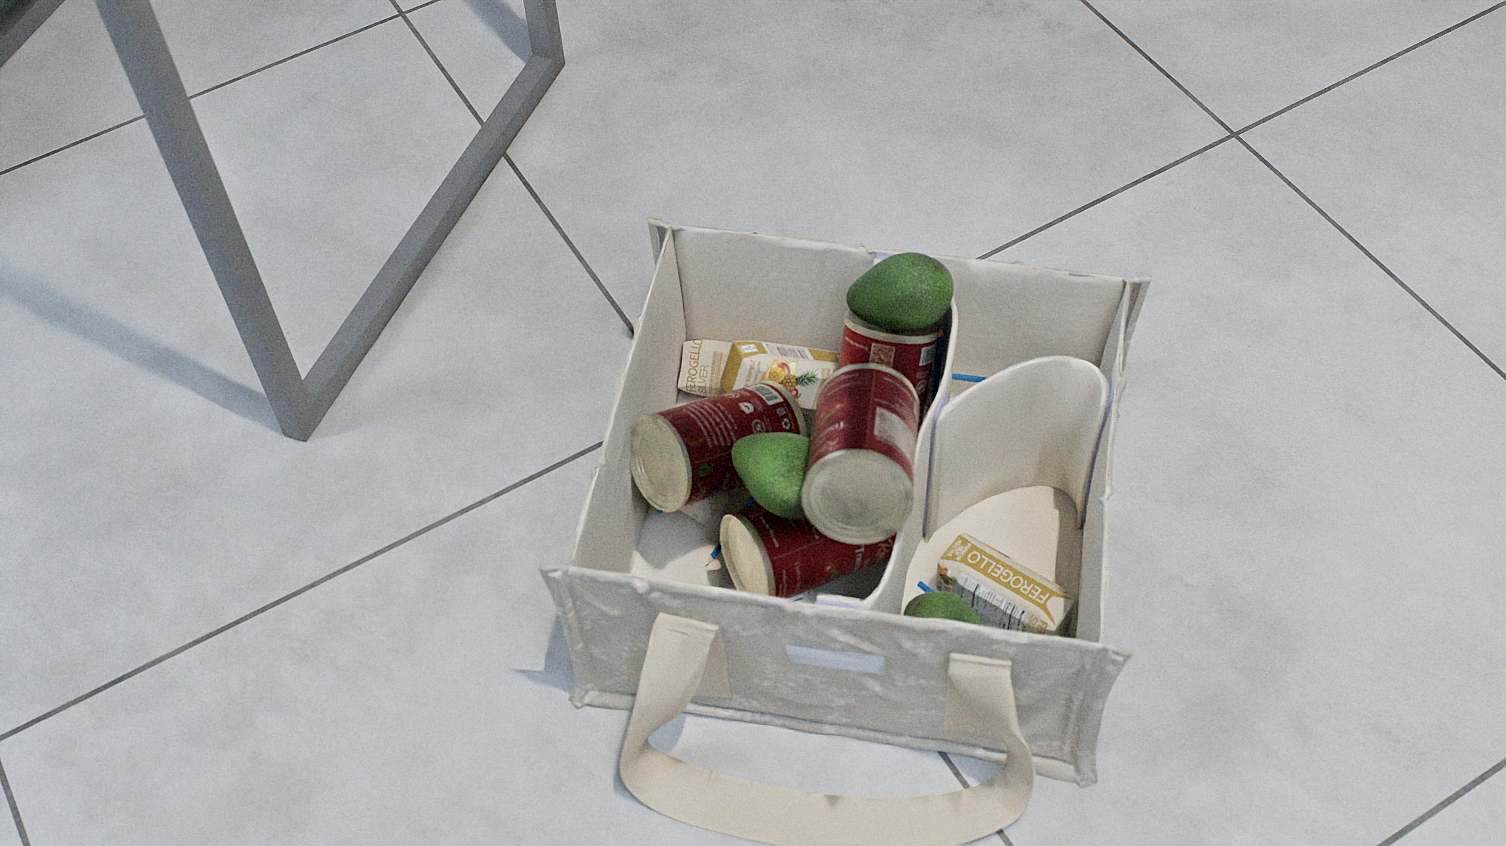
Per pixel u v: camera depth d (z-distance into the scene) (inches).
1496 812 45.67
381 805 46.88
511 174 61.71
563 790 46.99
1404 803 45.92
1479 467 52.54
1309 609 49.69
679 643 43.88
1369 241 58.41
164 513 53.08
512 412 55.07
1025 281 49.20
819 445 42.77
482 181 61.17
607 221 60.12
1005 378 46.87
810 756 47.37
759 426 47.82
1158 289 57.38
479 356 56.54
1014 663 42.52
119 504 53.35
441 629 50.23
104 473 54.11
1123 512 51.97
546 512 52.65
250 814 46.83
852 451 41.59
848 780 46.90
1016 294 49.75
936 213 59.84
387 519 52.68
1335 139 61.48
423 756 47.74
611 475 46.37
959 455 48.60
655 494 47.90
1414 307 56.55
